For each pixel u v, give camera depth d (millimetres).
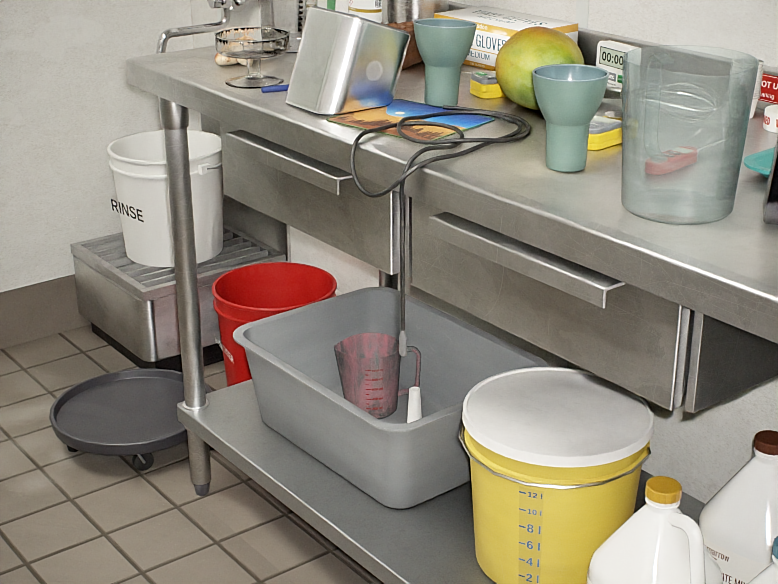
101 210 3161
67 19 2949
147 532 2346
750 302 1176
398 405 2386
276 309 2653
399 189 1558
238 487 2493
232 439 2272
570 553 1778
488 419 1800
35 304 3122
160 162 2828
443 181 1509
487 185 1471
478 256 1538
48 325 3163
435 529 1998
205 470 2438
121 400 2685
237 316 2687
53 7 2919
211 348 3001
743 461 2024
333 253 2879
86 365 3013
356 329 2461
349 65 1750
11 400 2845
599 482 1707
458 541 1967
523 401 1850
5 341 3102
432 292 1634
